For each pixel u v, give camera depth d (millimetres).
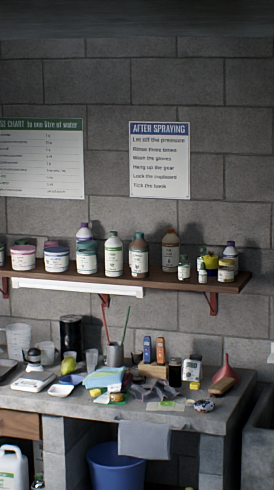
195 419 3517
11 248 4034
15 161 4189
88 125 4045
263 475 3559
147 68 3906
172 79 3882
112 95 3981
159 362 3946
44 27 1500
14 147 4176
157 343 3928
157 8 1433
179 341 4123
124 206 4071
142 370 3956
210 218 3957
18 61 4087
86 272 3930
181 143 3923
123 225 4092
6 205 4256
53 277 3947
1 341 4418
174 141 3931
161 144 3952
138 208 4052
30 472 4387
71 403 3680
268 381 4028
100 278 3878
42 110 4099
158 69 3892
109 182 4070
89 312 4235
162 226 4034
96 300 4211
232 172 3884
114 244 3861
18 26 1514
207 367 4063
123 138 4006
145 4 1438
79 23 1479
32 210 4218
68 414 3690
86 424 4023
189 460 4232
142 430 3518
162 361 3939
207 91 3845
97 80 3988
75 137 4071
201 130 3889
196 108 3875
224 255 3875
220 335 4055
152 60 3892
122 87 3959
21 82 4103
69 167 4110
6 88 4133
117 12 1455
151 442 3512
